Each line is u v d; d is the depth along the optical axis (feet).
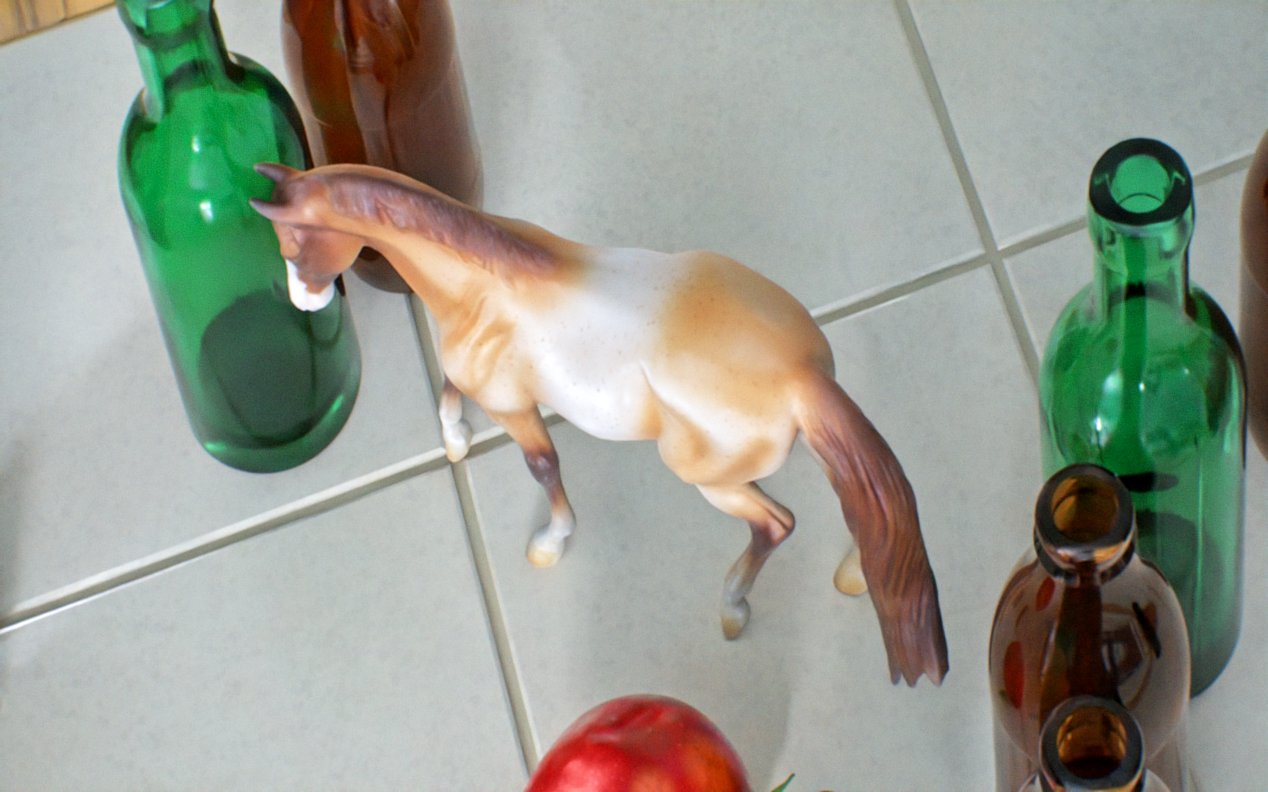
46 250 4.183
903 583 3.563
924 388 3.922
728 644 3.785
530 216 4.116
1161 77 4.102
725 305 3.490
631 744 3.438
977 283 3.986
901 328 3.967
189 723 3.821
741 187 4.099
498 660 3.814
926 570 3.567
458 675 3.808
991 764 3.670
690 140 4.144
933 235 4.028
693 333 3.475
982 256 4.012
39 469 4.020
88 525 3.972
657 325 3.491
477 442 3.969
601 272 3.548
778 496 3.873
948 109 4.120
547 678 3.792
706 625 3.801
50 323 4.126
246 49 4.304
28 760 3.823
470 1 4.298
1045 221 4.018
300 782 3.765
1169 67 4.108
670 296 3.502
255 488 3.969
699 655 3.783
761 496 3.617
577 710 3.767
